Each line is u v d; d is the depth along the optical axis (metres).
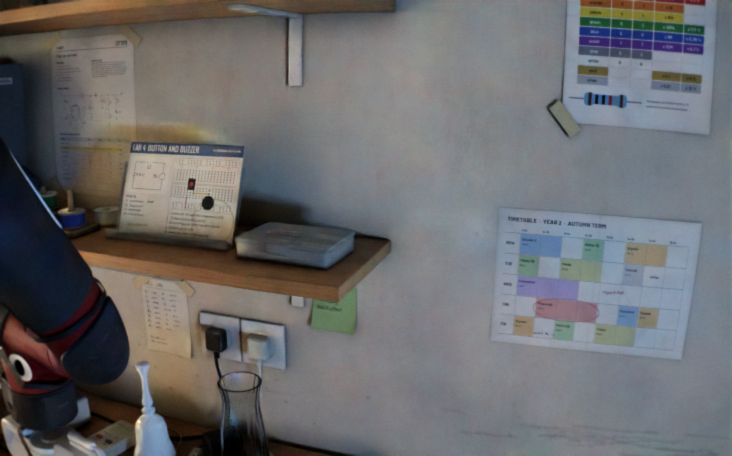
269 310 1.072
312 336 1.056
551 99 0.856
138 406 1.226
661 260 0.850
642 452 0.918
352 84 0.942
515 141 0.885
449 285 0.961
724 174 0.800
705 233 0.825
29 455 0.722
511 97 0.873
